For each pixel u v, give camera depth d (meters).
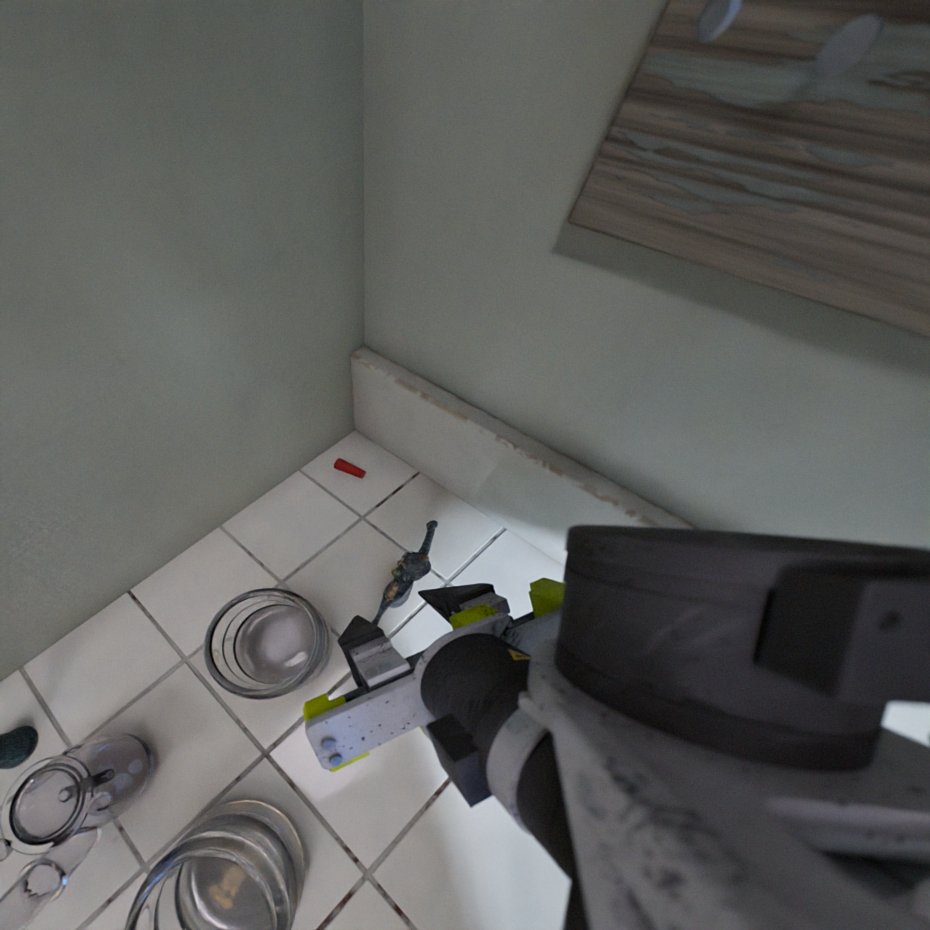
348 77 0.162
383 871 0.235
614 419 0.205
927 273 0.095
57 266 0.142
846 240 0.100
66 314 0.154
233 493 0.333
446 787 0.254
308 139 0.169
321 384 0.306
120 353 0.180
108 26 0.111
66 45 0.108
